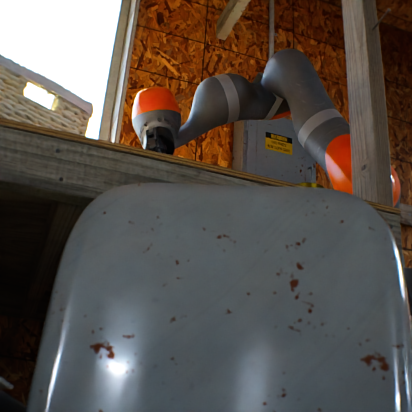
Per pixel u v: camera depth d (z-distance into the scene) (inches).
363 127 48.49
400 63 111.64
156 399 25.45
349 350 26.15
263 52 100.59
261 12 103.77
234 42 99.22
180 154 88.32
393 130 104.69
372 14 51.86
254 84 68.84
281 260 29.10
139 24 94.01
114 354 26.74
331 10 110.18
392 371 25.18
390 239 29.40
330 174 59.93
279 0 106.38
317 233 29.82
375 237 29.22
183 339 27.12
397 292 27.39
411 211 98.56
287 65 64.90
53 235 43.20
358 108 49.79
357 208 30.41
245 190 31.98
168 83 91.92
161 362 26.43
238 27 100.70
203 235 30.38
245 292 28.44
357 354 25.98
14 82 44.54
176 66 93.54
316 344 26.45
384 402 24.42
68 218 39.99
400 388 24.72
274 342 26.71
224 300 28.32
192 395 25.65
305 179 88.73
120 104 87.60
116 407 25.29
